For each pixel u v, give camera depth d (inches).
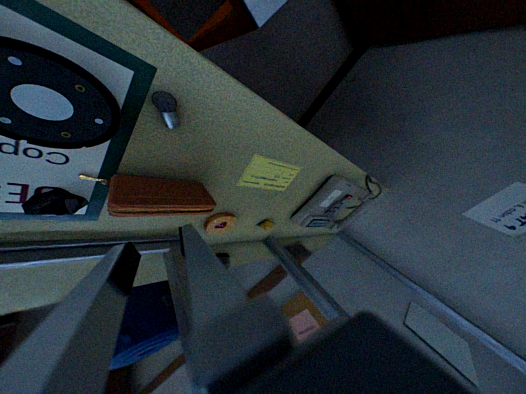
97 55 5.68
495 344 22.05
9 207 7.32
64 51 5.32
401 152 35.34
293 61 42.79
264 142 11.44
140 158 8.47
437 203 30.02
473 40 31.71
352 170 20.57
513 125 26.31
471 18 29.17
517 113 26.31
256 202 15.68
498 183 26.02
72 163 7.31
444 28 32.46
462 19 29.86
